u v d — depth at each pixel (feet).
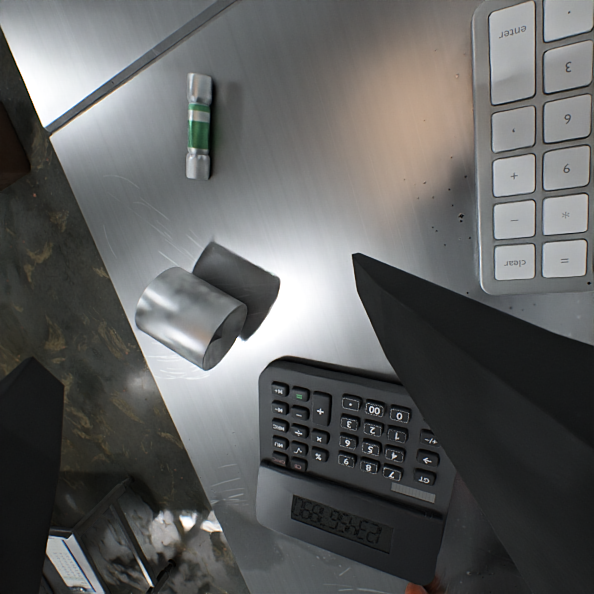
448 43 0.498
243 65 0.608
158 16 0.636
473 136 0.519
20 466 0.193
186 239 0.755
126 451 6.007
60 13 0.706
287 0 0.554
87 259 4.993
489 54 0.472
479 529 0.706
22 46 0.764
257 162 0.649
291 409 0.733
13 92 4.594
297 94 0.590
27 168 4.828
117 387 5.587
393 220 0.594
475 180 0.528
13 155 4.675
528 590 0.707
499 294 0.533
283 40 0.573
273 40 0.579
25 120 4.659
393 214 0.591
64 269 5.228
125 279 0.854
